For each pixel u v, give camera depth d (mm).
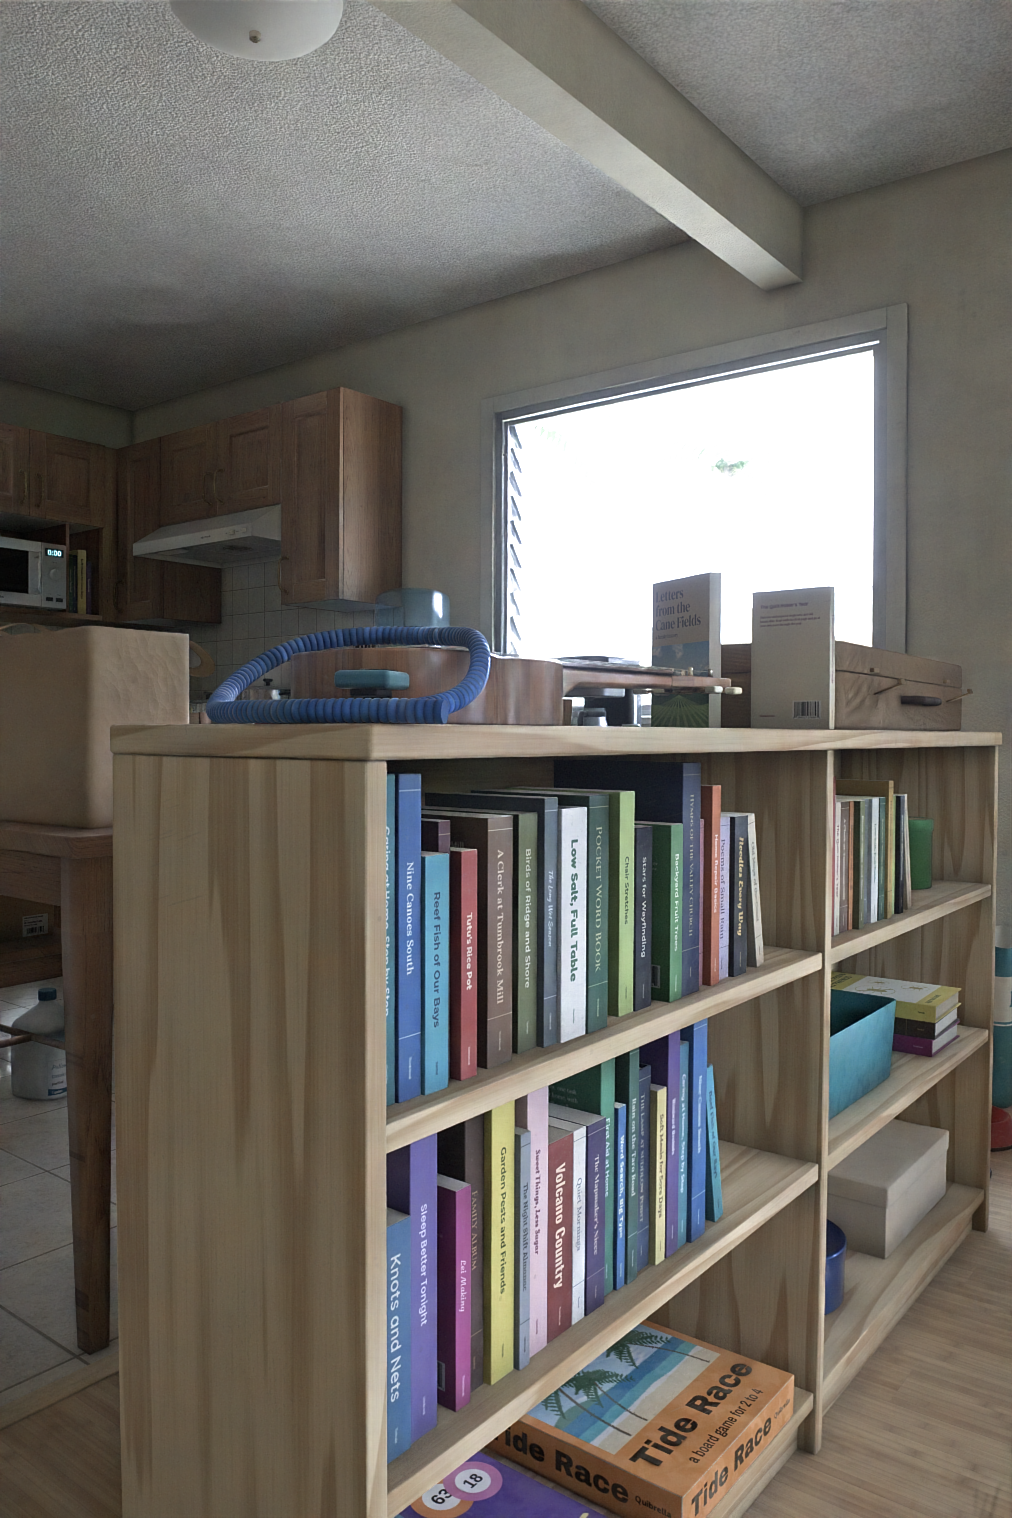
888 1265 1675
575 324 3704
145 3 2294
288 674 4604
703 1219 1148
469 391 3993
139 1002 876
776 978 1231
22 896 1661
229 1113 808
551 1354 923
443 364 4068
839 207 3136
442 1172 872
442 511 4080
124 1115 892
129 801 881
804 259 3204
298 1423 767
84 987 1539
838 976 2004
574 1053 917
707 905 1156
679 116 2623
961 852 1978
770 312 3272
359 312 4045
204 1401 833
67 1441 1363
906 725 1641
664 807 1113
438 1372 852
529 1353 909
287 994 766
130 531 4762
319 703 745
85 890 1538
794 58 2482
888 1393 1475
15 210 3226
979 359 2908
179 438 4527
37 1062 2643
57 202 3180
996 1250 1890
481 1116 872
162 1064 858
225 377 4793
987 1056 1953
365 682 792
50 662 1692
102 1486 1281
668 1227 1097
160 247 3489
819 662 1345
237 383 4802
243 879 794
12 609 4432
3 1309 1680
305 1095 756
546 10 2194
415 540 4164
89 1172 1553
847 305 3127
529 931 918
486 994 865
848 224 3120
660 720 1482
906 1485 1288
